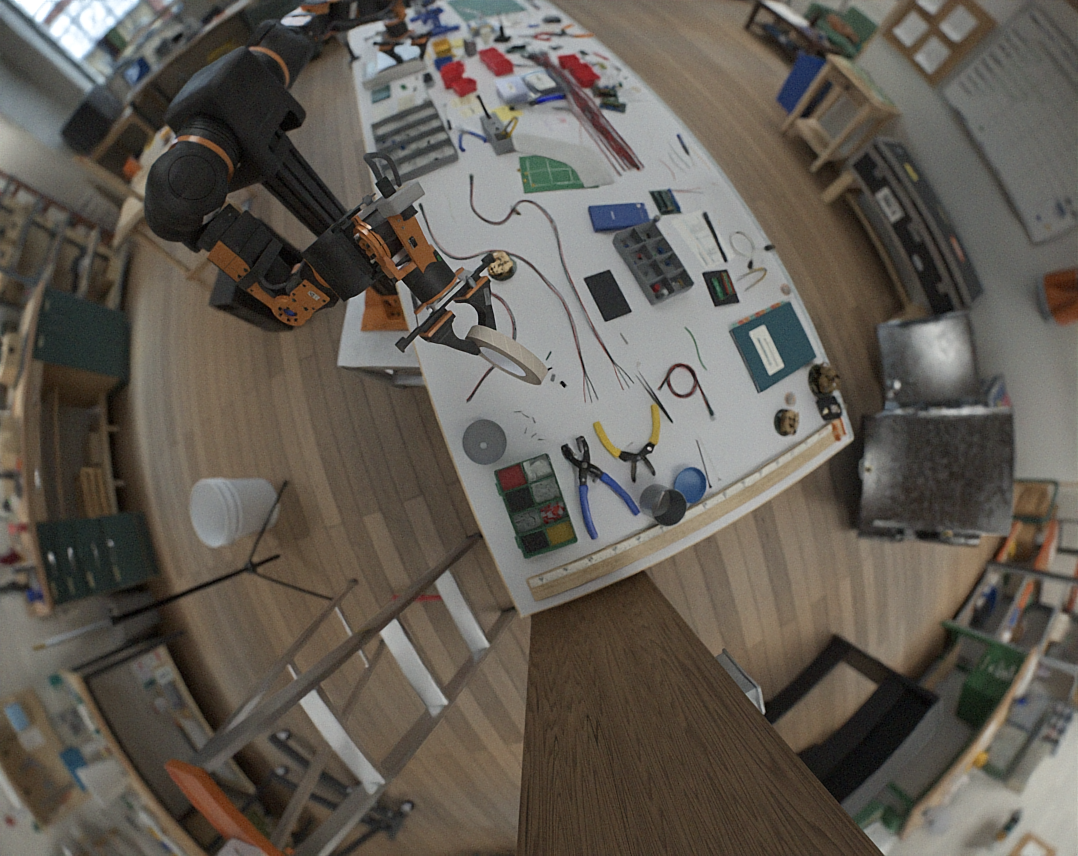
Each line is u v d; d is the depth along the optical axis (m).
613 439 0.598
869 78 0.858
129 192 0.604
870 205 1.471
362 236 0.286
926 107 0.688
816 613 1.236
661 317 0.625
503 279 0.630
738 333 0.611
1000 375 0.834
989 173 0.541
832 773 0.595
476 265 0.636
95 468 1.045
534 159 0.668
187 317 1.416
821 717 1.135
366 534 1.291
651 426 0.600
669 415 0.603
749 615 1.247
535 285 0.630
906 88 0.726
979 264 0.853
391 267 0.318
